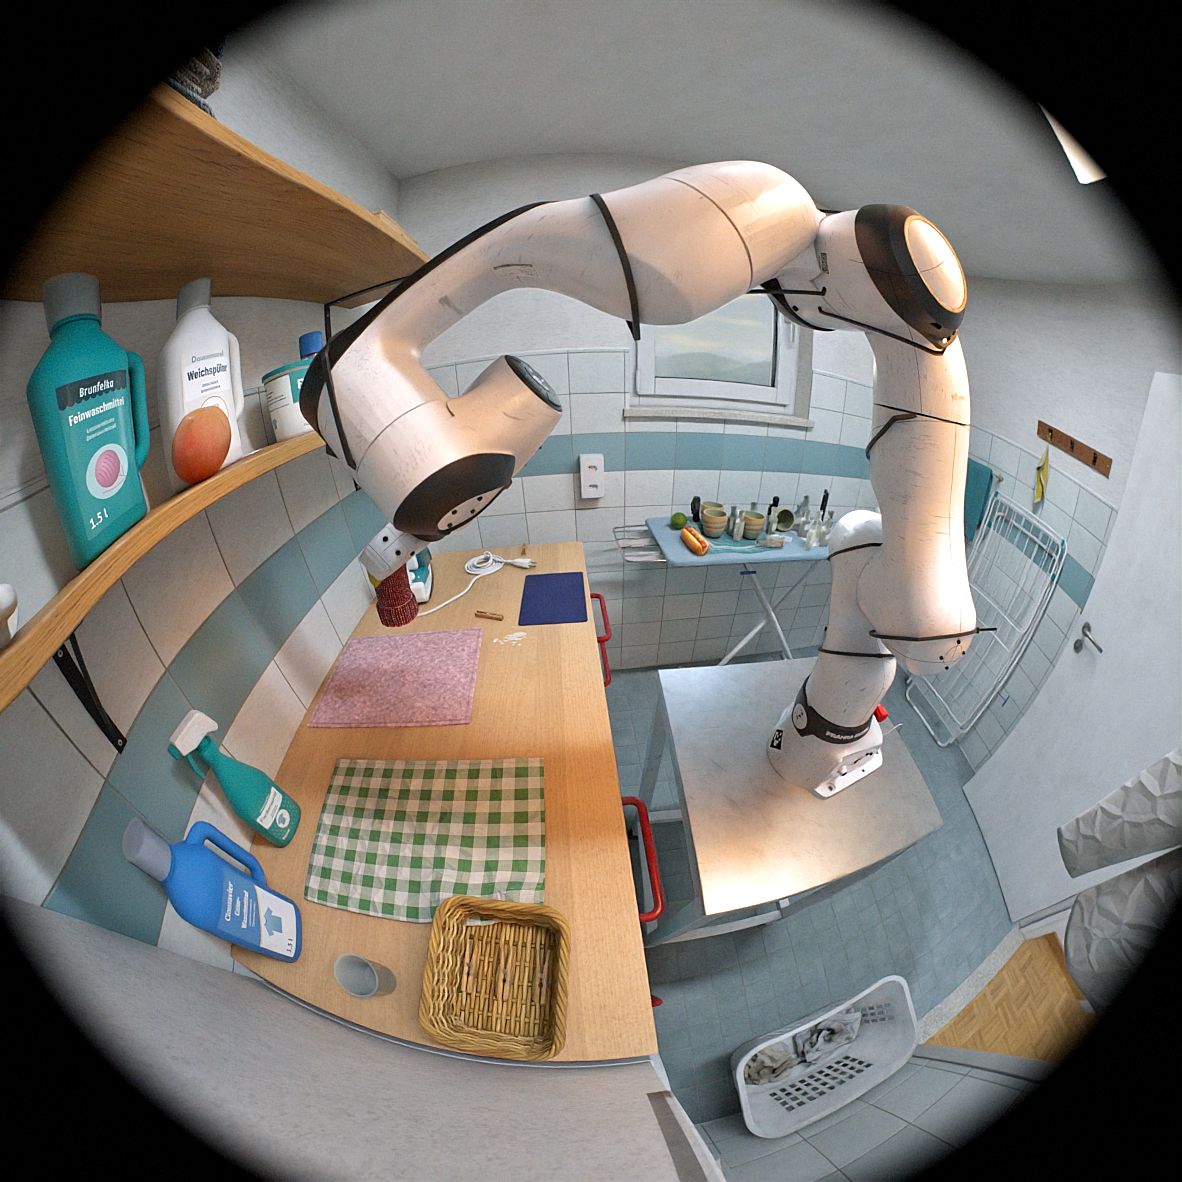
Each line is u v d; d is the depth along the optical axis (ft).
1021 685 2.641
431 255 2.769
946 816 2.987
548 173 2.249
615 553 5.133
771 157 1.498
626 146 1.880
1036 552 2.362
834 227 0.394
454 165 1.972
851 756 1.371
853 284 0.472
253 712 1.418
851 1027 0.947
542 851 1.296
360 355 0.611
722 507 4.094
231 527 1.345
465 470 0.726
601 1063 0.531
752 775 1.613
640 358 3.941
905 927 1.911
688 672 2.262
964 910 1.525
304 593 2.029
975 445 3.299
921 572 0.791
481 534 4.811
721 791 1.563
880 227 0.275
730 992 2.059
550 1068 0.483
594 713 1.945
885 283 0.383
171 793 0.667
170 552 0.906
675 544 3.962
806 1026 1.059
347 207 0.657
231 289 0.756
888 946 1.803
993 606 3.123
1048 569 2.027
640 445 4.310
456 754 1.724
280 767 1.521
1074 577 1.555
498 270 0.588
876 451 0.869
